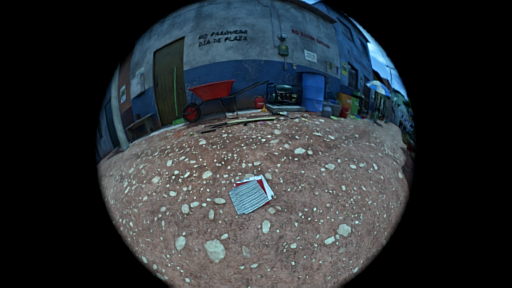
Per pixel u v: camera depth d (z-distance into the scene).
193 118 1.649
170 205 0.411
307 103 2.011
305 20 1.003
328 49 1.588
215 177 0.621
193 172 0.654
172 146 0.986
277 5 0.679
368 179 0.452
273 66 1.817
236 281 0.150
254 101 2.169
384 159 0.562
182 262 0.166
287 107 1.810
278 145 0.895
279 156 0.776
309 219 0.366
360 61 1.707
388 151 0.659
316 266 0.167
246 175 0.619
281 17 1.003
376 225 0.162
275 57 1.700
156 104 1.548
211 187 0.550
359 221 0.256
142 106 1.344
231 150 0.864
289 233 0.329
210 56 1.412
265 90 2.089
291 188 0.532
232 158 0.777
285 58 1.726
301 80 2.094
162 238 0.226
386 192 0.277
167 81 1.406
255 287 0.127
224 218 0.401
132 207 0.273
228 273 0.180
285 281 0.141
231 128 1.272
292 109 1.849
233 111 2.026
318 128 1.213
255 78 1.903
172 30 0.589
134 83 0.821
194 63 1.390
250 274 0.183
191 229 0.326
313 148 0.842
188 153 0.852
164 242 0.214
